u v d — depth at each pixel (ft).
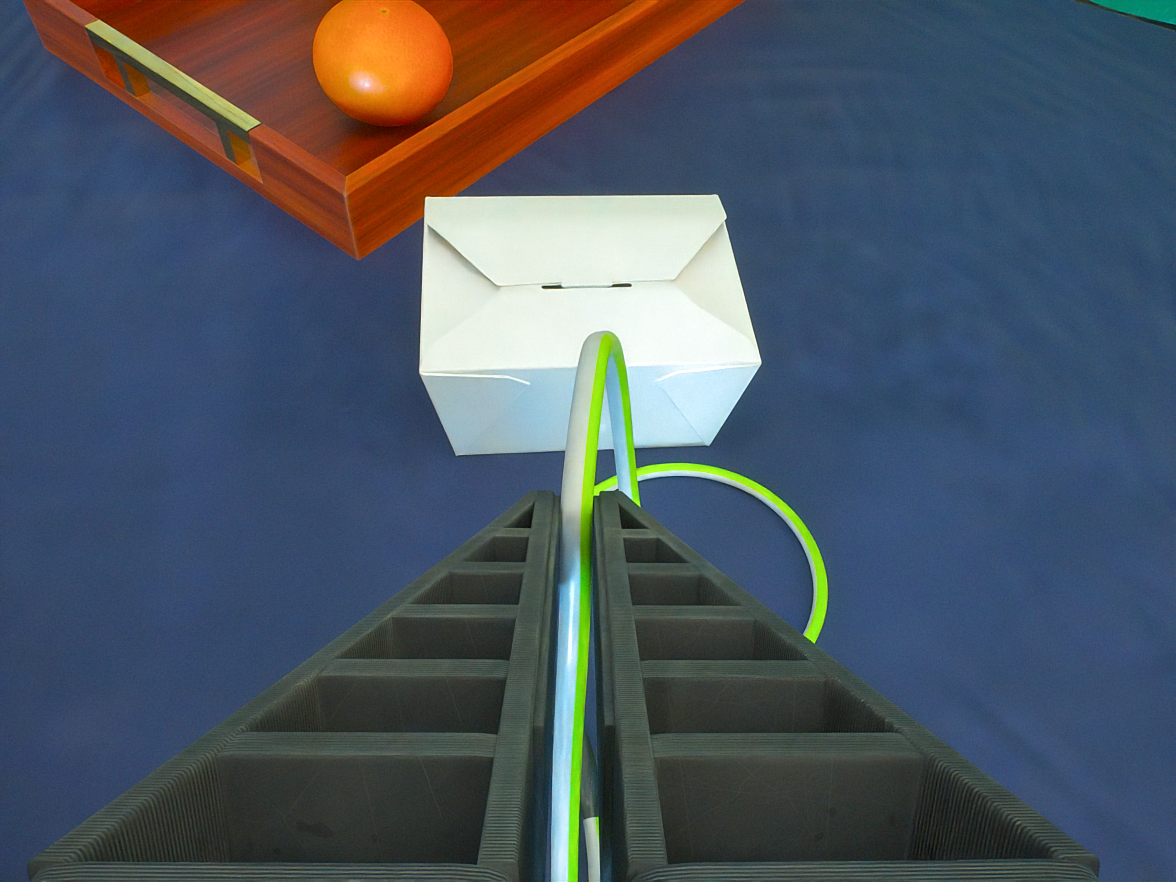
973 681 1.106
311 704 0.296
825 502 1.247
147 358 1.311
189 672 1.043
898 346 1.433
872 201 1.645
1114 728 1.083
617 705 0.281
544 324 1.112
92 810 0.948
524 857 0.234
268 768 0.254
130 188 1.524
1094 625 1.164
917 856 0.266
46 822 0.937
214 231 1.476
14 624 1.061
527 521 0.479
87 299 1.370
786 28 1.981
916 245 1.581
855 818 0.265
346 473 1.219
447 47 1.549
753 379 1.370
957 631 1.145
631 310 1.131
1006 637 1.145
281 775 0.255
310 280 1.426
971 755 1.052
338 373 1.320
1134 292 1.551
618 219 1.218
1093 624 1.165
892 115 1.813
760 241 1.557
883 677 1.101
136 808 0.226
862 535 1.220
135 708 1.014
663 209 1.248
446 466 1.237
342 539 1.160
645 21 1.751
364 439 1.254
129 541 1.136
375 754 0.254
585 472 0.487
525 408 1.160
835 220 1.605
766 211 1.606
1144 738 1.078
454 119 1.474
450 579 0.390
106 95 1.671
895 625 1.144
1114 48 2.041
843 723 0.297
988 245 1.596
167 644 1.061
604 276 1.153
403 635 0.346
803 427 1.322
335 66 1.474
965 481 1.286
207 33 1.767
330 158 1.565
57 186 1.514
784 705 0.306
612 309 1.129
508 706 0.279
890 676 1.103
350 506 1.189
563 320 1.116
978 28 2.046
